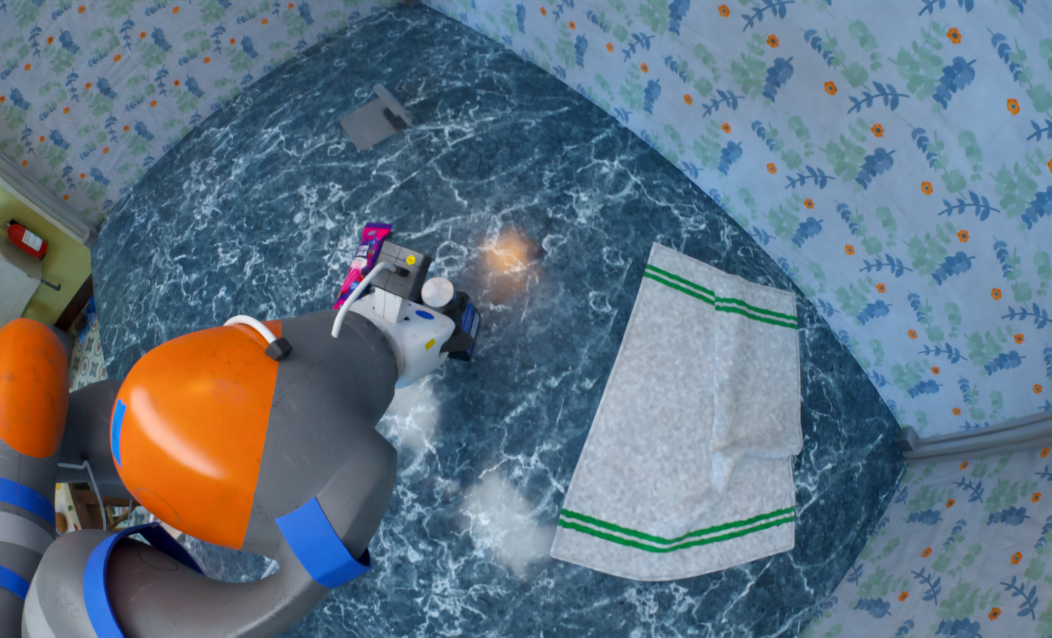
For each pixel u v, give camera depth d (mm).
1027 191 170
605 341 635
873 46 267
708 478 562
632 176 732
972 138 217
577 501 559
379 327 323
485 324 644
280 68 886
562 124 774
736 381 602
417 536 549
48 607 74
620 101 731
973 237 284
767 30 380
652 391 606
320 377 196
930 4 157
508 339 637
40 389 224
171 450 129
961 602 222
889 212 401
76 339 1562
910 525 436
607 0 549
